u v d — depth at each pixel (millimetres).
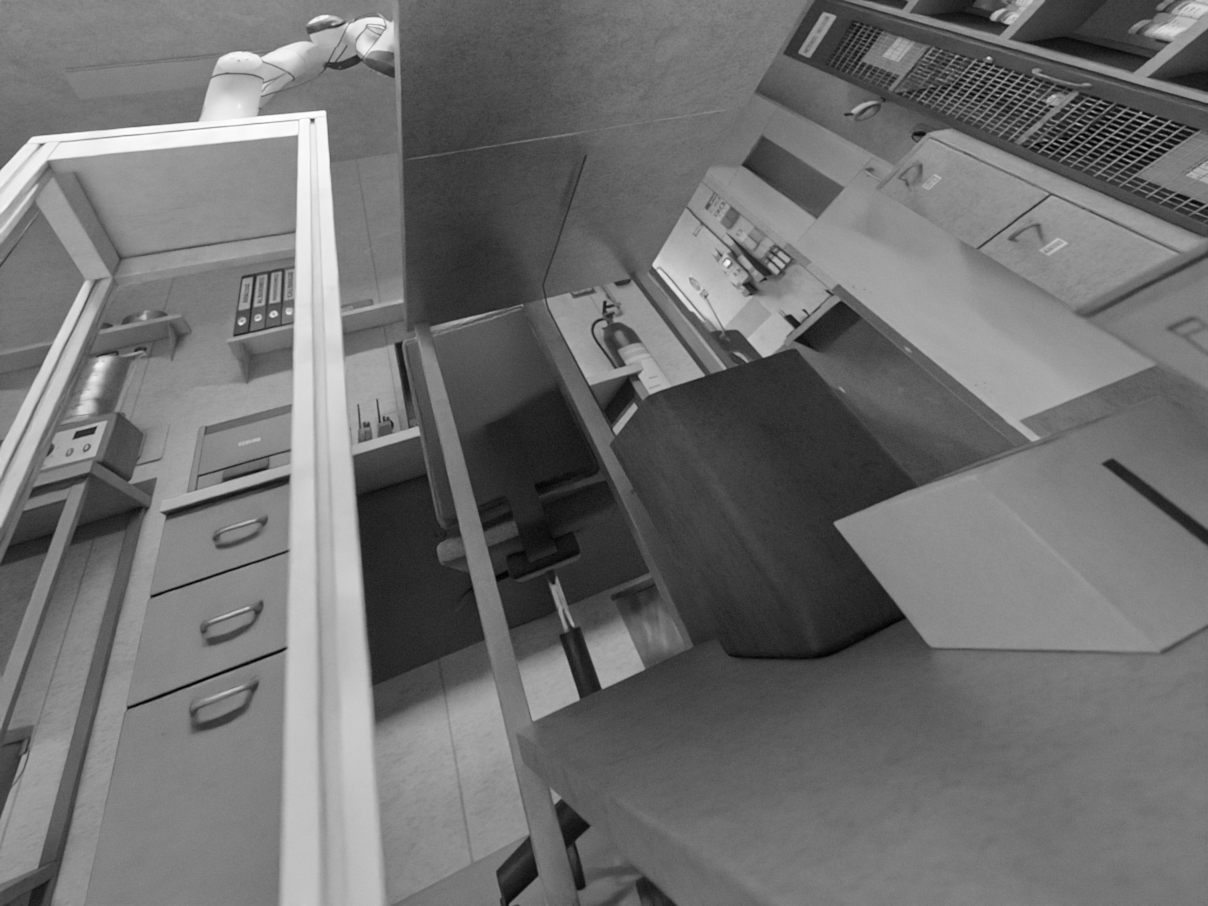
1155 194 1396
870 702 286
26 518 1398
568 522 997
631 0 665
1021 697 228
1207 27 1236
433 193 825
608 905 725
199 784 866
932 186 1716
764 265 3118
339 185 3151
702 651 620
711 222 3531
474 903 882
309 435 296
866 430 543
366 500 1597
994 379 1898
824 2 2133
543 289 1141
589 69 730
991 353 1897
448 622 1345
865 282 2337
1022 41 1635
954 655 304
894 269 2202
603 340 2158
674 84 807
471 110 720
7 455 485
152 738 910
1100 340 1608
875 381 2532
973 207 1611
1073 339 1670
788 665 419
